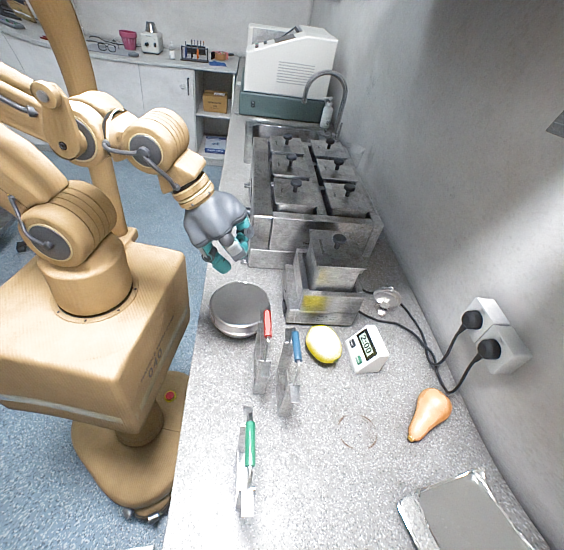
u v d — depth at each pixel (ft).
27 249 6.980
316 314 2.596
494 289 2.194
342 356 2.529
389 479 1.929
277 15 9.546
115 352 1.931
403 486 1.909
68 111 1.204
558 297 1.756
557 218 1.789
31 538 3.828
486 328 2.077
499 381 2.097
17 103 1.303
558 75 1.911
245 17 9.544
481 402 2.236
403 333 2.776
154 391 2.563
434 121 3.013
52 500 4.000
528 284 1.932
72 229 1.652
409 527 1.709
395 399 2.321
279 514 1.735
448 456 2.068
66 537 3.815
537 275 1.877
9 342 1.883
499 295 2.147
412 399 2.336
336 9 6.749
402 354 2.615
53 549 3.771
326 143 3.863
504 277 2.115
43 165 1.673
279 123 6.149
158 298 2.291
